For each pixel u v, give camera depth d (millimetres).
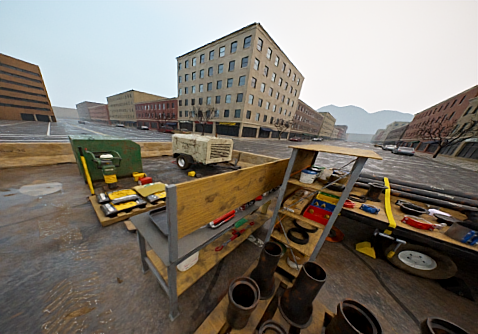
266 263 1113
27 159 3992
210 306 1203
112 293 1235
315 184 1184
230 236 1688
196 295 1273
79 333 990
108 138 3407
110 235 1854
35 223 1949
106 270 1419
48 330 991
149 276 1398
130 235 1882
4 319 1026
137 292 1258
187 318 1115
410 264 1665
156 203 2668
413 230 1513
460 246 1332
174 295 1005
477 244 1318
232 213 1320
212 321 1036
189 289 1315
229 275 1473
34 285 1244
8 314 1053
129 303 1177
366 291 1430
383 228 1615
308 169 1310
